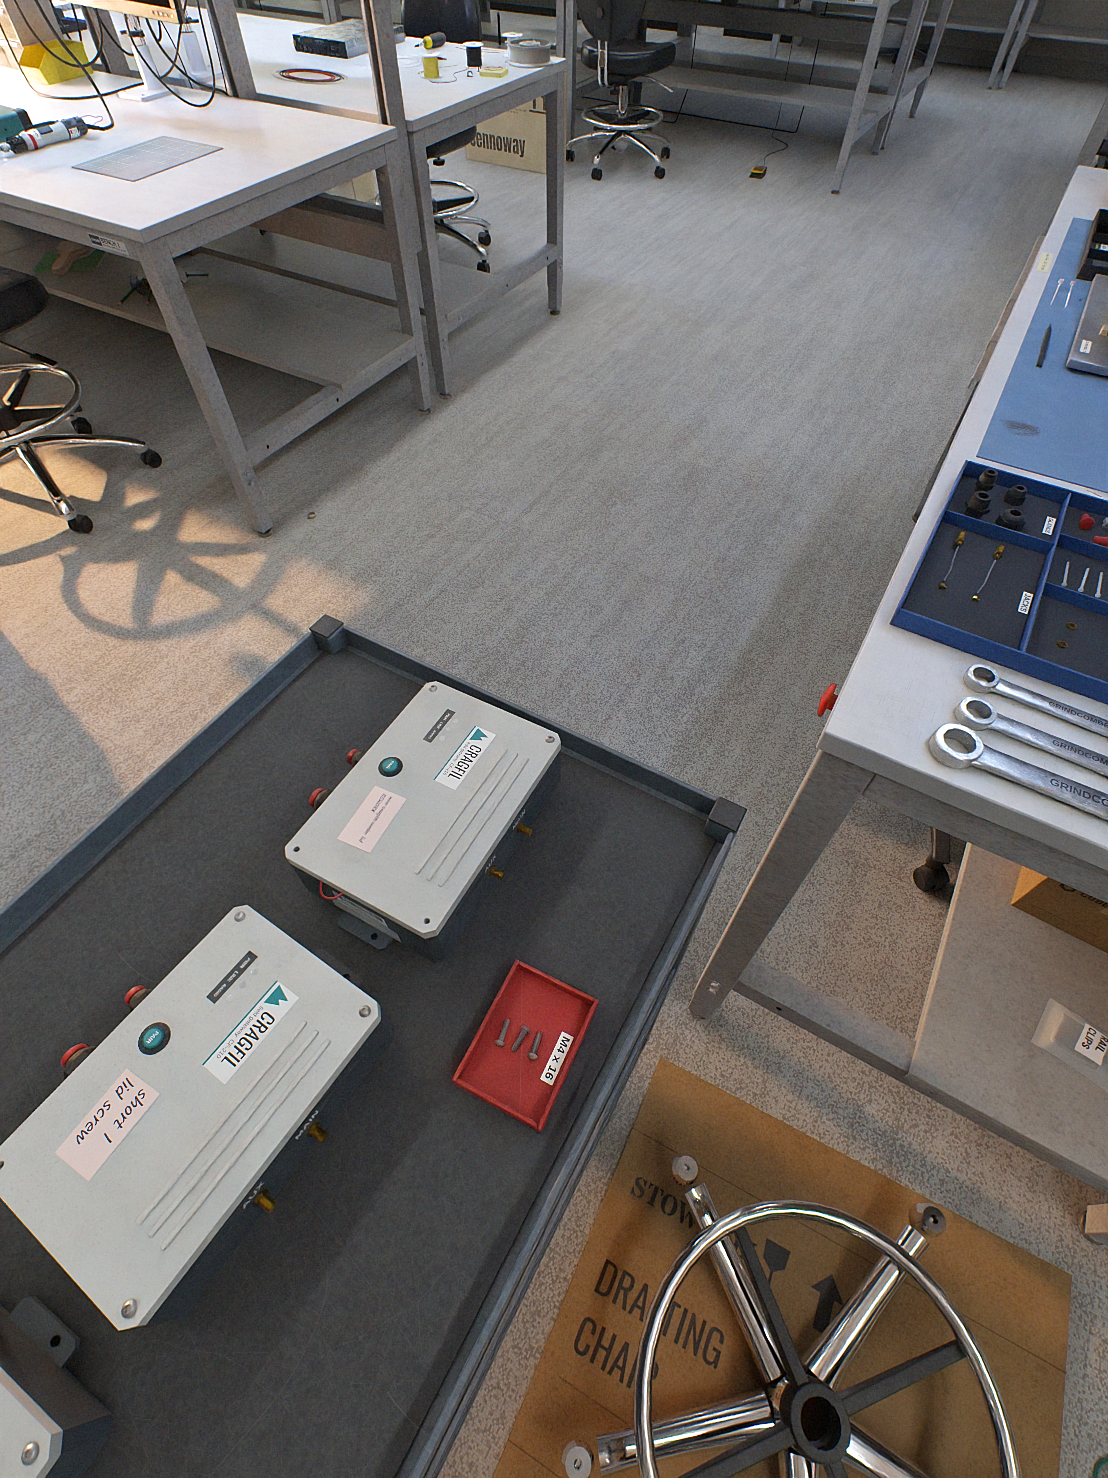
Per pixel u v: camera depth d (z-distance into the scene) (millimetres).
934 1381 1034
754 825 1595
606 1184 1185
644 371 2824
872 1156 1211
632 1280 1103
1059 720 633
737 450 2491
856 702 645
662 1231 1141
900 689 654
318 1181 440
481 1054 481
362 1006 439
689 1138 1219
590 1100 469
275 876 563
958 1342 956
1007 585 730
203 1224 374
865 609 2013
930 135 4732
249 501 2080
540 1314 1085
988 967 1116
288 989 447
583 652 1911
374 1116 462
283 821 592
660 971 497
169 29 2751
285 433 2090
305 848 505
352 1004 442
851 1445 957
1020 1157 1210
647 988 513
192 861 570
